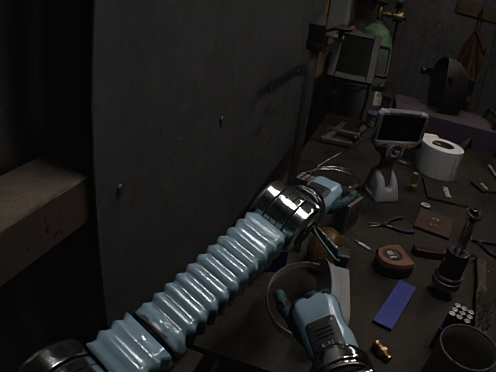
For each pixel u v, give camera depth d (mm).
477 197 1250
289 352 622
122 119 510
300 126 1064
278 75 1227
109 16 426
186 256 855
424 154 1356
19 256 399
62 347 322
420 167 1379
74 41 547
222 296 415
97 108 455
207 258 438
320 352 411
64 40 537
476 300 745
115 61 463
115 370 340
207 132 801
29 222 406
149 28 511
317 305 450
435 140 1392
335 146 1507
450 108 2069
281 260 800
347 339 415
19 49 463
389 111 1028
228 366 697
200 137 773
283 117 1442
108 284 570
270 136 1321
